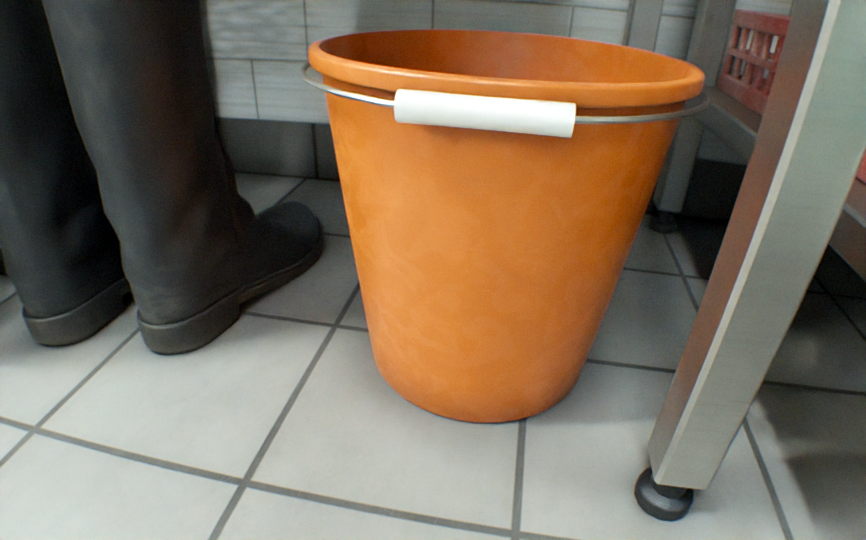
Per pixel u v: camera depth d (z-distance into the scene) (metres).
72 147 0.437
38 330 0.463
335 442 0.402
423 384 0.413
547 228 0.307
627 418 0.435
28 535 0.311
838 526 0.341
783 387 0.472
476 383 0.393
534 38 0.476
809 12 0.197
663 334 0.541
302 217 0.645
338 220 0.752
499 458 0.395
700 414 0.296
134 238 0.413
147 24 0.348
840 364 0.503
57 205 0.434
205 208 0.454
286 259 0.591
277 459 0.385
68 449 0.377
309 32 0.765
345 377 0.467
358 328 0.531
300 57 0.788
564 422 0.429
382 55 0.448
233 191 0.504
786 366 0.499
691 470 0.321
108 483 0.354
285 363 0.480
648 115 0.264
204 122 0.429
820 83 0.196
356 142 0.319
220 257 0.489
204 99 0.425
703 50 0.623
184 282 0.457
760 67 0.513
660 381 0.477
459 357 0.378
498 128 0.255
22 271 0.433
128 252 0.427
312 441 0.402
